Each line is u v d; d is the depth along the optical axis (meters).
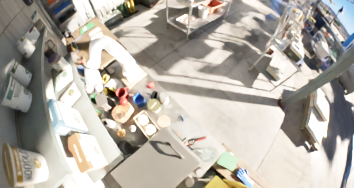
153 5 3.028
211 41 2.514
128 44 2.420
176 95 1.956
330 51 1.883
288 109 1.874
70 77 0.531
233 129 1.735
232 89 2.030
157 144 0.431
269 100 1.955
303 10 3.317
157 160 0.405
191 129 0.896
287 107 1.893
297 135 1.624
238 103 1.921
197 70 2.170
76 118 0.418
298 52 1.167
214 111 1.858
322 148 1.378
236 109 1.876
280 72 1.799
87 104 0.501
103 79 1.039
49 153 0.144
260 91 2.031
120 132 0.851
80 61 1.153
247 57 2.376
